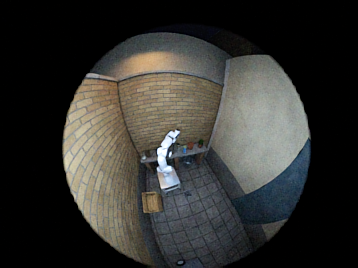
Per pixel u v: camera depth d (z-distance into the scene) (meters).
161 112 1.049
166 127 1.279
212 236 0.540
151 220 0.771
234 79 0.636
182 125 1.368
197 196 1.353
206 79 0.818
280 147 0.302
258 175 0.637
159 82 0.687
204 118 1.412
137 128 1.057
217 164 1.728
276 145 0.362
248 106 0.659
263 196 0.448
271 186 0.366
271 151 0.444
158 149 0.798
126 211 0.396
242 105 0.756
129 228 0.231
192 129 1.516
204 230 0.690
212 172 1.904
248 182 0.814
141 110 0.884
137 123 0.996
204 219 0.906
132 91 0.605
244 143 0.907
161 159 0.773
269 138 0.461
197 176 1.788
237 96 0.770
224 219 0.835
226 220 0.803
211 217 0.929
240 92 0.678
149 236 0.387
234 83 0.686
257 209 0.450
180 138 1.577
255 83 0.352
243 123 0.851
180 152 1.522
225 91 0.959
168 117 1.160
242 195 0.891
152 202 0.971
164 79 0.676
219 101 1.202
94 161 0.227
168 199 1.241
